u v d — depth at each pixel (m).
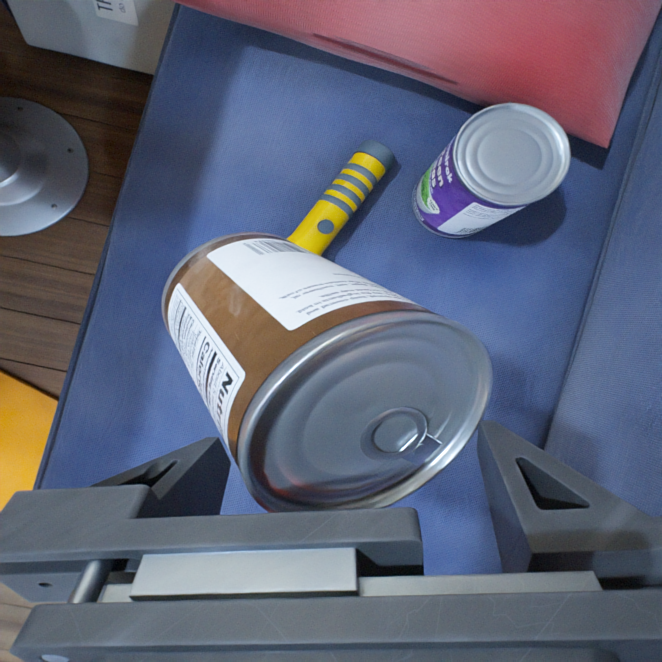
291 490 0.120
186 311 0.156
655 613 0.066
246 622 0.071
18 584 0.097
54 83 0.852
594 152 0.406
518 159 0.292
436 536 0.426
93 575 0.086
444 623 0.068
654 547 0.096
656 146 0.365
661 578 0.104
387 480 0.137
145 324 0.400
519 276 0.405
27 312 0.861
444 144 0.397
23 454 0.846
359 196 0.366
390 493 0.140
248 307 0.126
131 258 0.398
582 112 0.337
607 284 0.372
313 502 0.126
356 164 0.363
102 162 0.858
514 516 0.109
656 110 0.379
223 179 0.392
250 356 0.110
